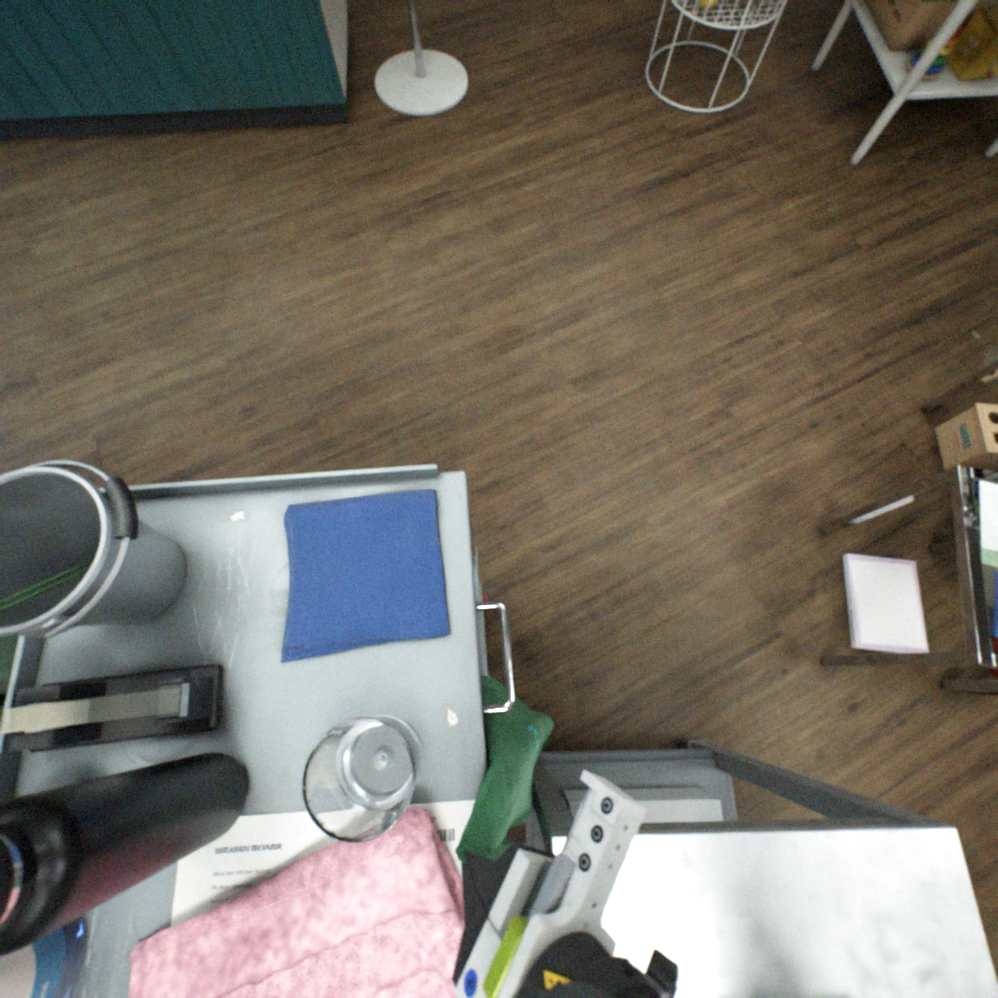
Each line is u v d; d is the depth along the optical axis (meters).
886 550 1.404
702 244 1.746
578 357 1.595
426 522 0.507
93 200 1.784
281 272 1.691
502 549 1.394
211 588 0.497
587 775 0.281
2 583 0.410
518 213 1.783
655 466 1.478
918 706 1.275
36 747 0.398
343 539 0.506
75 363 1.571
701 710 1.267
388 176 1.833
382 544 0.506
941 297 1.683
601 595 1.356
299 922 0.385
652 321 1.641
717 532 1.416
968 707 1.275
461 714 0.462
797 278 1.703
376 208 1.784
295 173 1.834
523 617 1.336
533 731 0.648
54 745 0.403
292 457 1.476
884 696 1.282
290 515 0.502
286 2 1.538
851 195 1.825
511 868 0.274
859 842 0.528
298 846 0.427
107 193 1.795
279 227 1.752
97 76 1.680
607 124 1.929
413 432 1.506
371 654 0.478
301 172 1.836
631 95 1.982
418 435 1.503
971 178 1.857
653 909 0.508
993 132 1.935
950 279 1.707
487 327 1.628
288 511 0.502
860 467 1.483
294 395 1.542
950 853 0.526
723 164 1.868
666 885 0.514
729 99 1.980
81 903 0.263
